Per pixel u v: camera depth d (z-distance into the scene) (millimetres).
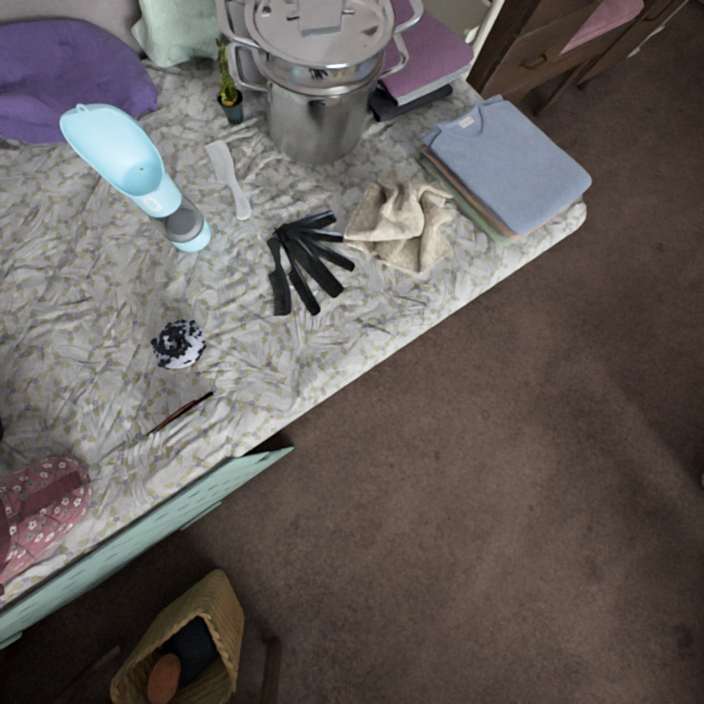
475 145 534
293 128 476
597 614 818
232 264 500
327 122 455
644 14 967
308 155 527
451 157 516
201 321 467
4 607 366
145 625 771
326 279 492
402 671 765
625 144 1343
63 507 328
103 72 550
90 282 479
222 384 439
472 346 1031
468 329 1049
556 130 1351
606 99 1425
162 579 801
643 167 1307
